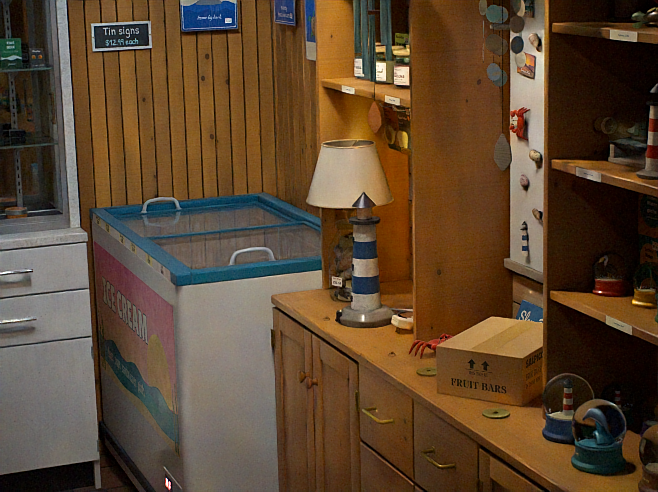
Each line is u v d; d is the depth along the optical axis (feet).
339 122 13.087
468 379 10.145
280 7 16.042
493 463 9.350
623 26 8.670
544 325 9.556
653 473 8.318
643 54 9.412
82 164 16.113
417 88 11.116
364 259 12.024
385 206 13.405
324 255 13.274
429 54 11.100
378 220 12.003
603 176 8.739
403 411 10.637
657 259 9.305
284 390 13.195
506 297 11.739
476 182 11.448
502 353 10.007
